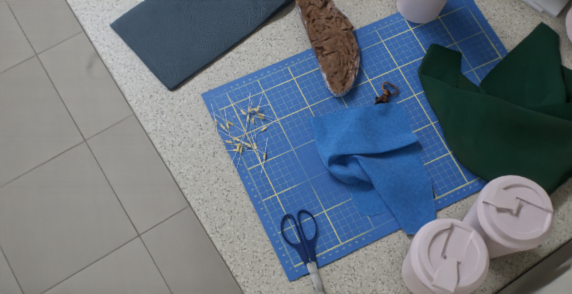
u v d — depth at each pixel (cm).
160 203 162.4
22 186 163.2
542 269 96.3
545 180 86.1
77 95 172.7
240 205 86.5
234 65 94.1
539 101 92.1
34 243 158.0
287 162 88.6
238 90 92.4
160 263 157.0
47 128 169.0
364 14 97.8
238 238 84.9
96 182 164.1
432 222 74.5
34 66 175.4
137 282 155.3
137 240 158.9
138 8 96.3
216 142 89.7
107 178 164.5
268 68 93.8
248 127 90.4
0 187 163.0
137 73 93.3
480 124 88.9
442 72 93.9
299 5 95.0
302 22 95.8
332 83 91.7
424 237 72.2
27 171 164.6
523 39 96.8
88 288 154.4
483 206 75.1
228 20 96.2
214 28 95.6
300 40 95.9
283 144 89.6
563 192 88.3
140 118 90.7
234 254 84.1
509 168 87.0
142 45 94.0
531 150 88.2
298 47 95.5
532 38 96.7
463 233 73.2
